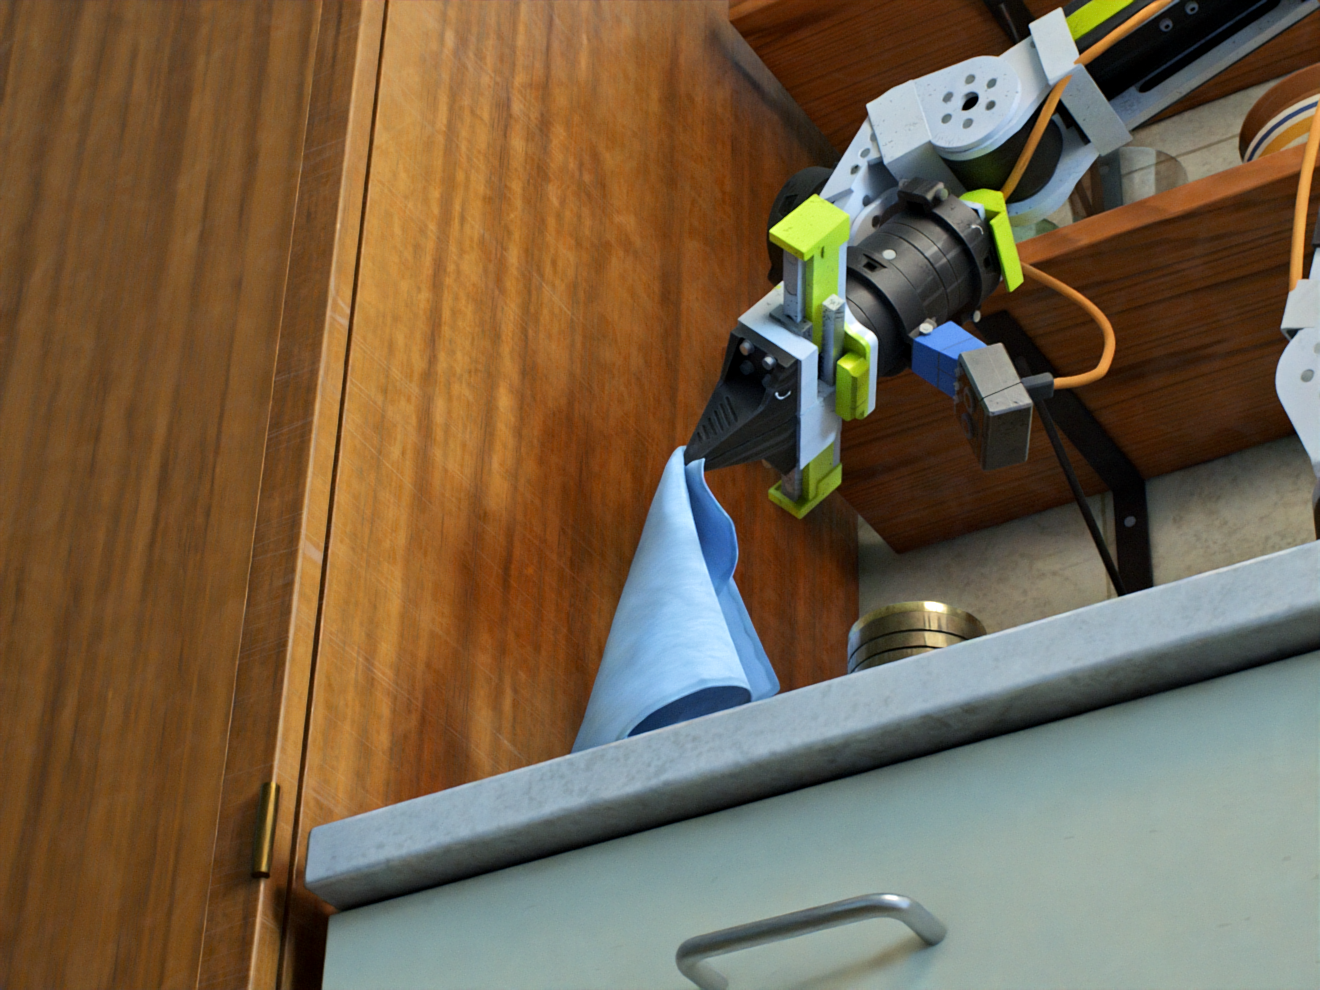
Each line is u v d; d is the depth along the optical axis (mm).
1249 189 1634
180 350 1510
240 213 1542
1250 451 1839
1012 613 1877
